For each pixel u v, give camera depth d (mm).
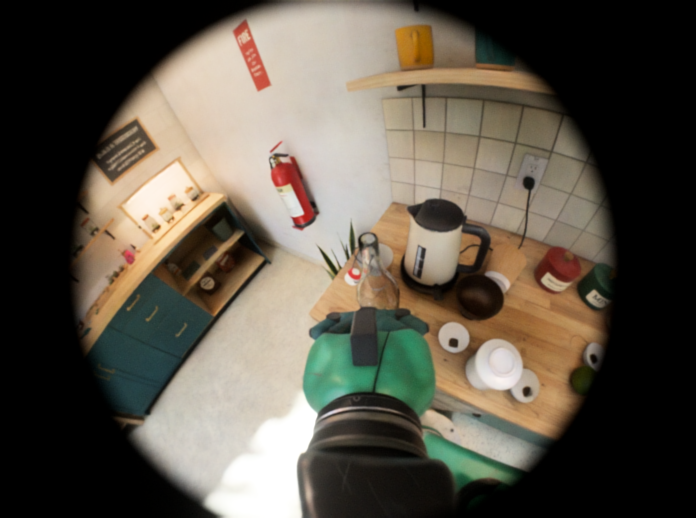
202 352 1608
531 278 461
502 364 299
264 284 1962
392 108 513
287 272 1987
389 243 677
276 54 520
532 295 432
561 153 315
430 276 480
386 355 107
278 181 917
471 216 642
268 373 1373
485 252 392
